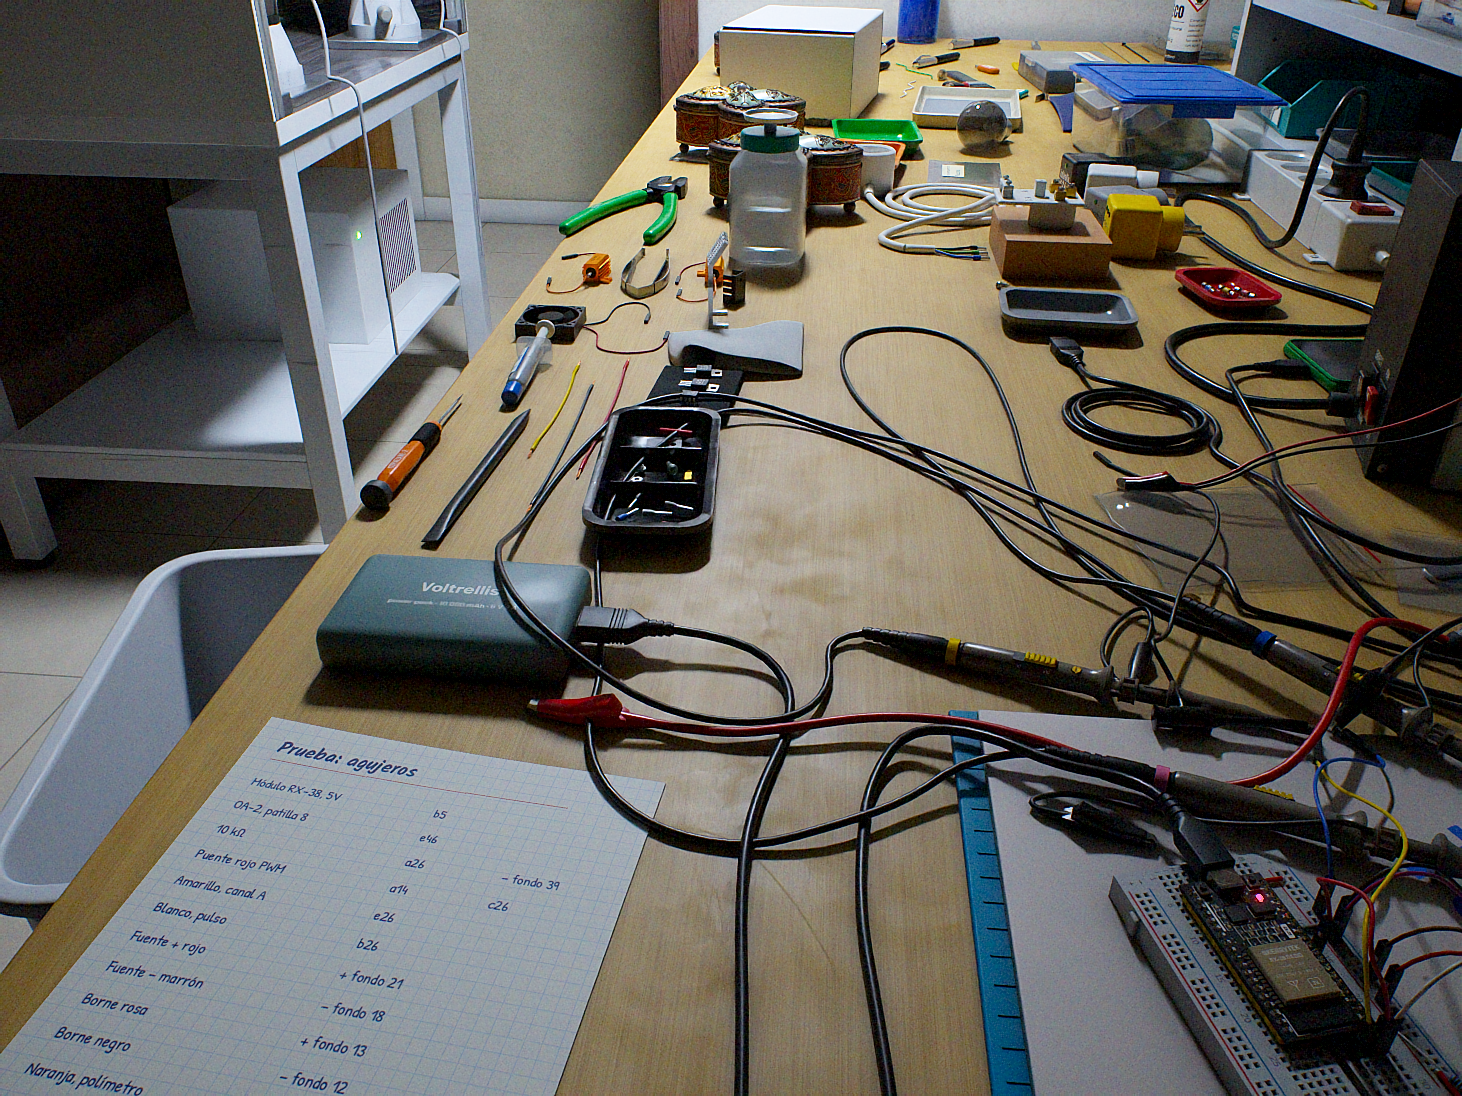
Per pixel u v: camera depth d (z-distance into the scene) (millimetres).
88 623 1761
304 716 424
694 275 881
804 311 813
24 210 1947
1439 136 1172
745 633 473
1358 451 622
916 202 1078
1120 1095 289
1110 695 430
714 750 410
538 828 375
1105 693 425
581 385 694
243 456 1752
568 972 327
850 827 378
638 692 417
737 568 516
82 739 807
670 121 1399
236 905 346
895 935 341
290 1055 303
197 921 341
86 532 1996
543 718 425
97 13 1423
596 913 345
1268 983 302
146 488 2137
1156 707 408
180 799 386
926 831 377
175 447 1761
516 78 3499
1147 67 1259
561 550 528
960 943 338
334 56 1967
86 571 1888
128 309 2251
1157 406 677
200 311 2129
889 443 629
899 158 1149
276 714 425
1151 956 322
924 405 674
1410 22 1028
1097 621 483
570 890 353
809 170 989
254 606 1014
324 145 1653
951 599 497
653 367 720
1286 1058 288
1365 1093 282
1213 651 466
